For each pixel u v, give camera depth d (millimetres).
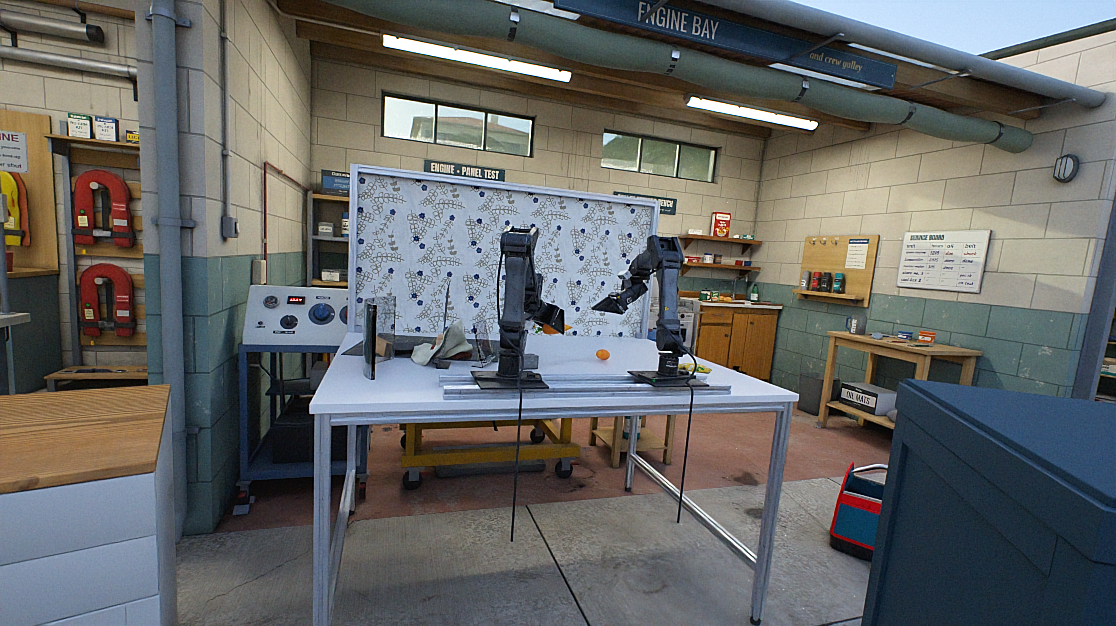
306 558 1947
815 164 4943
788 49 2555
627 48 2289
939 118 2942
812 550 2274
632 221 2540
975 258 3557
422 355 1713
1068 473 455
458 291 2321
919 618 712
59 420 1117
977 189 3569
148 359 1902
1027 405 713
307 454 2459
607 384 1462
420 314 2283
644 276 1872
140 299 4018
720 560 2141
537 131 4813
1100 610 412
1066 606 434
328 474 1231
